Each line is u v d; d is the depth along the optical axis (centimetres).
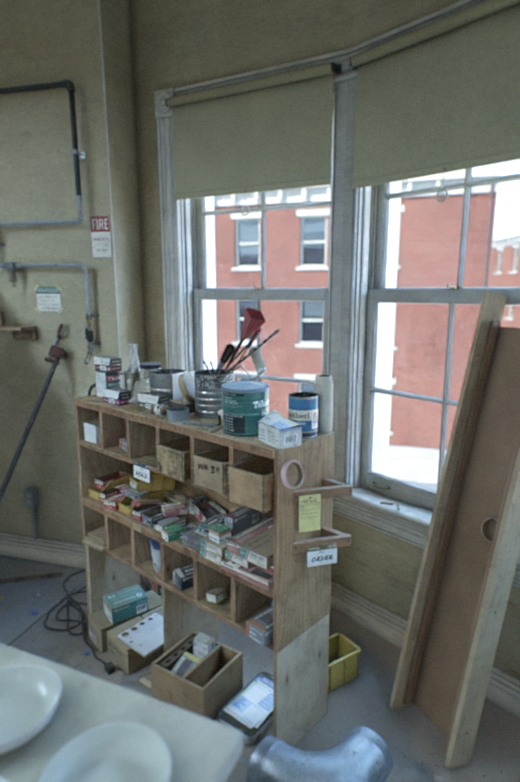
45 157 277.5
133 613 250.3
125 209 283.8
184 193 276.5
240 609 194.7
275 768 169.1
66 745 86.7
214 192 267.6
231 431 182.0
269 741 177.3
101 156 268.3
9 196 288.0
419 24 203.2
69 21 260.4
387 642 251.2
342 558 270.3
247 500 174.0
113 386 246.3
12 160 283.5
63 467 310.7
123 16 273.6
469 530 198.7
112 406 229.8
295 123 241.7
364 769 169.8
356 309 244.3
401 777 183.5
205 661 214.6
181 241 287.7
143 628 239.9
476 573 193.9
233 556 188.3
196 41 263.7
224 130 259.7
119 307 283.3
